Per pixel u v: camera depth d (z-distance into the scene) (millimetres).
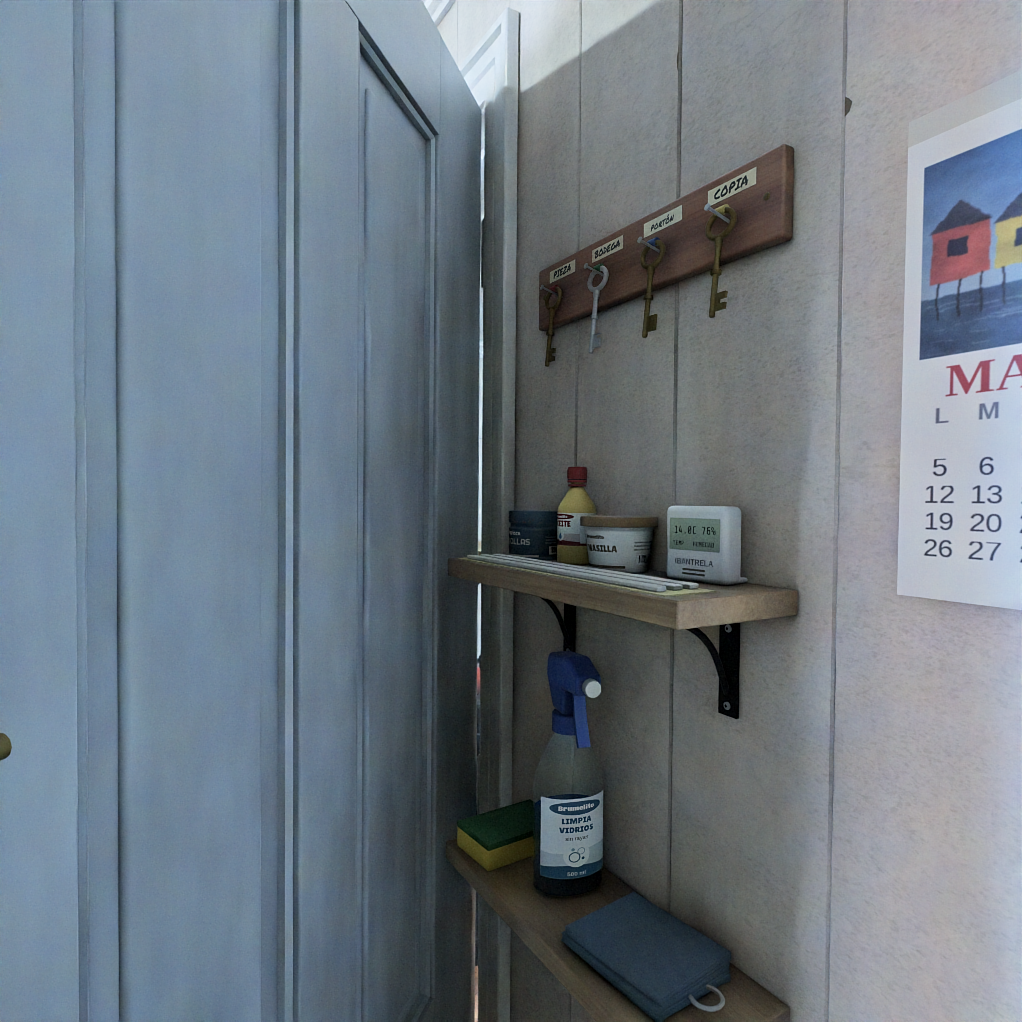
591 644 738
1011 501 383
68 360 320
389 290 673
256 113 466
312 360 526
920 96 436
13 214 293
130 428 366
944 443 414
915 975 441
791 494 520
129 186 363
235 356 449
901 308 447
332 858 566
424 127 745
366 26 603
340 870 579
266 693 495
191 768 414
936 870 429
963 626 415
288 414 503
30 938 306
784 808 527
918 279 427
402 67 677
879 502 460
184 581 406
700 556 546
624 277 666
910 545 431
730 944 573
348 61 573
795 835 519
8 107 291
